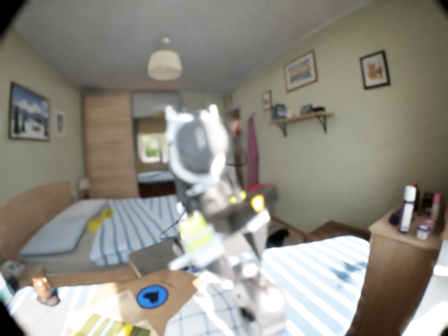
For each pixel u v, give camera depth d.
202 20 1.415
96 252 0.950
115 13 1.065
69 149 2.047
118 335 0.212
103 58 1.740
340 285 0.328
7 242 0.658
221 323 0.271
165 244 0.651
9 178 0.831
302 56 1.784
